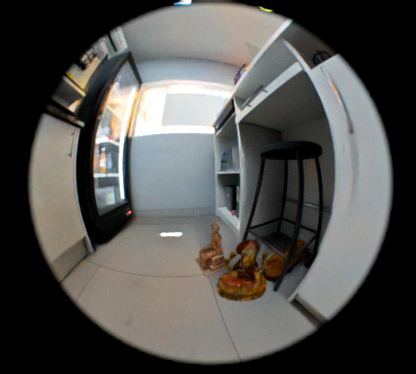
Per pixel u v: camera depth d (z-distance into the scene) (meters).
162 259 0.495
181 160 1.166
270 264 0.329
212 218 1.159
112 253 0.414
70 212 0.230
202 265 0.443
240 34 0.462
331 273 0.078
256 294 0.243
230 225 0.893
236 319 0.155
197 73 1.080
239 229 0.654
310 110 0.305
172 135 1.117
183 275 0.394
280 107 0.371
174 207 1.187
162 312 0.169
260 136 0.638
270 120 0.527
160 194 1.140
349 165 0.089
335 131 0.107
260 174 0.482
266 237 0.691
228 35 0.513
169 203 1.171
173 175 1.159
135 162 1.041
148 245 0.609
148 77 0.915
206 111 1.190
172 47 0.693
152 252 0.543
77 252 0.209
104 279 0.204
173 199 1.179
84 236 0.307
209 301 0.250
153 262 0.454
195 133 1.175
